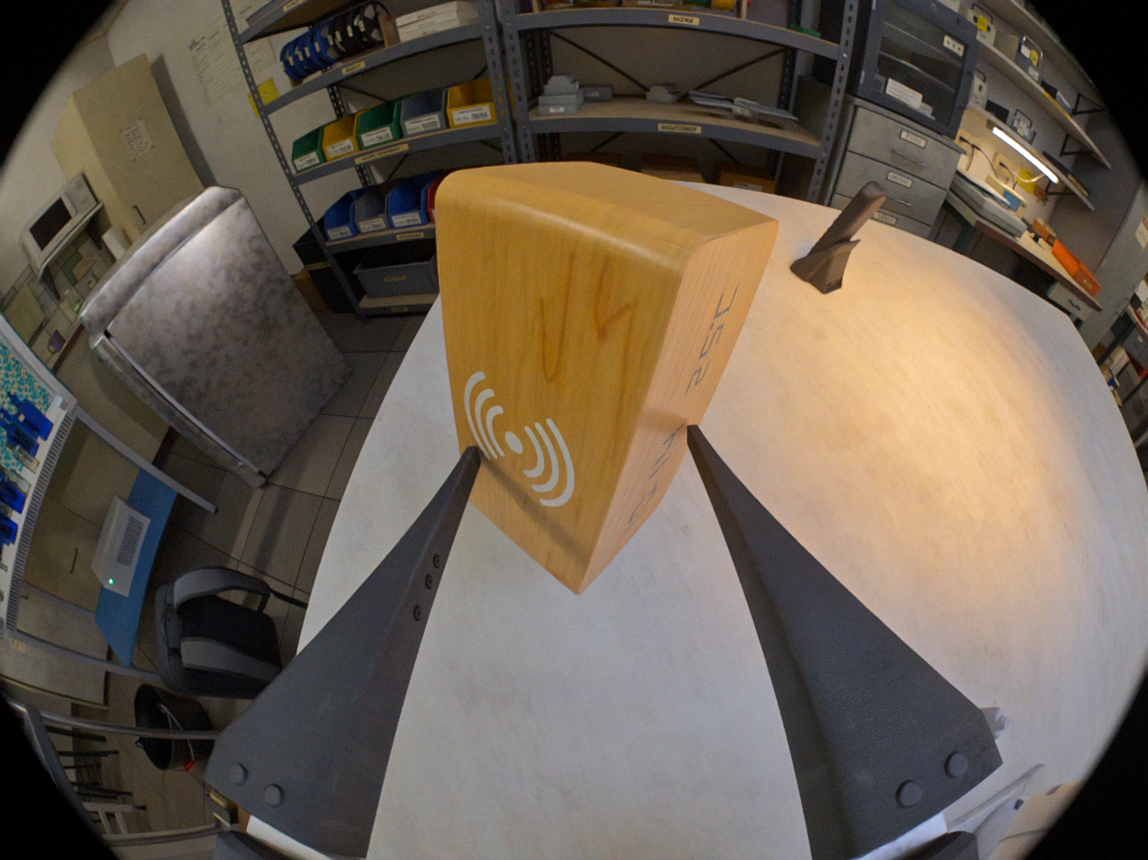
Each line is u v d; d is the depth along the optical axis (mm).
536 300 80
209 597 647
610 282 65
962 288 493
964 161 749
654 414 86
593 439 92
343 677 55
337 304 1648
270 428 1124
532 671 258
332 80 673
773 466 334
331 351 1280
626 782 203
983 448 309
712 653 253
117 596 681
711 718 225
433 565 91
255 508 1138
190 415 813
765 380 389
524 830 182
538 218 68
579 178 83
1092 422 278
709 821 174
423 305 1510
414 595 79
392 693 60
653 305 62
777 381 387
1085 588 151
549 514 128
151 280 548
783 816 163
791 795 173
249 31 424
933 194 669
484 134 878
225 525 1101
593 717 235
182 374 741
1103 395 302
